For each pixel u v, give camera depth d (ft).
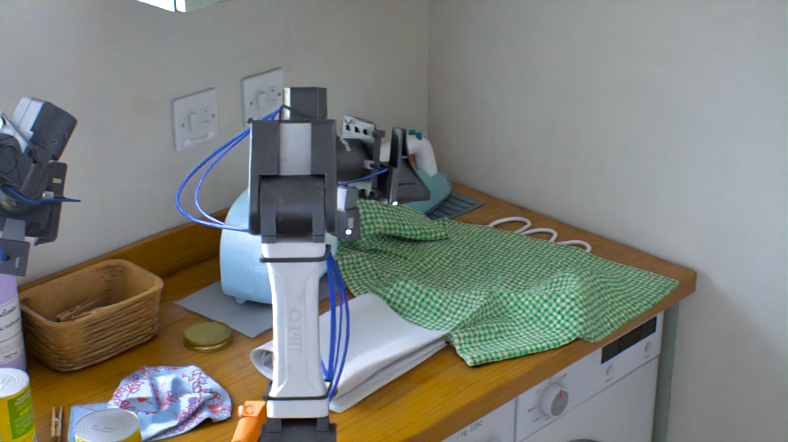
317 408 4.917
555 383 7.003
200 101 7.235
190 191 7.415
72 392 6.327
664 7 7.129
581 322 6.723
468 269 7.357
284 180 4.789
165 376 6.287
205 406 6.181
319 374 4.916
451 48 8.291
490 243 7.643
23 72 6.460
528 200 8.217
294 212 4.754
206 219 7.479
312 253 4.796
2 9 6.286
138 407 6.115
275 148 4.831
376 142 5.953
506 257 7.486
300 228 4.795
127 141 7.013
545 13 7.699
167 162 7.242
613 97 7.540
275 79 7.569
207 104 7.275
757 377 7.422
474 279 7.276
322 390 4.929
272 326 6.856
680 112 7.258
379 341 6.656
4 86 6.410
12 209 5.540
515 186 8.258
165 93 7.096
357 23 7.938
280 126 4.957
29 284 6.795
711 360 7.607
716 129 7.132
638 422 7.807
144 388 6.186
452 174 8.611
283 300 4.837
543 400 6.947
